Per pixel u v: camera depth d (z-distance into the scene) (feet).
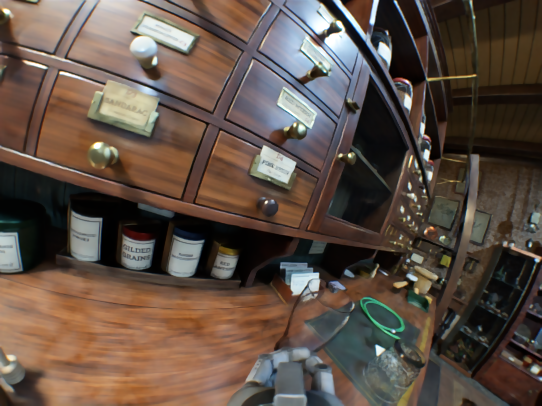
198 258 1.033
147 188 0.504
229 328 0.785
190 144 0.536
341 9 0.580
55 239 0.664
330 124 0.812
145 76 0.392
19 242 0.345
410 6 1.074
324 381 0.264
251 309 1.009
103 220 0.693
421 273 2.302
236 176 0.653
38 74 0.205
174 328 0.642
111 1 0.233
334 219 1.068
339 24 0.551
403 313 1.435
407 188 1.745
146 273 0.833
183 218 1.075
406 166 1.551
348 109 0.852
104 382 0.268
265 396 0.175
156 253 1.024
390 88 0.998
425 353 0.787
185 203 0.584
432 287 4.422
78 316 0.413
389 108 1.105
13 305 0.232
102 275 0.693
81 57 0.265
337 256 2.163
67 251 0.602
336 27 0.559
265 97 0.610
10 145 0.211
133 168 0.463
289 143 0.725
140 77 0.386
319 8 0.563
